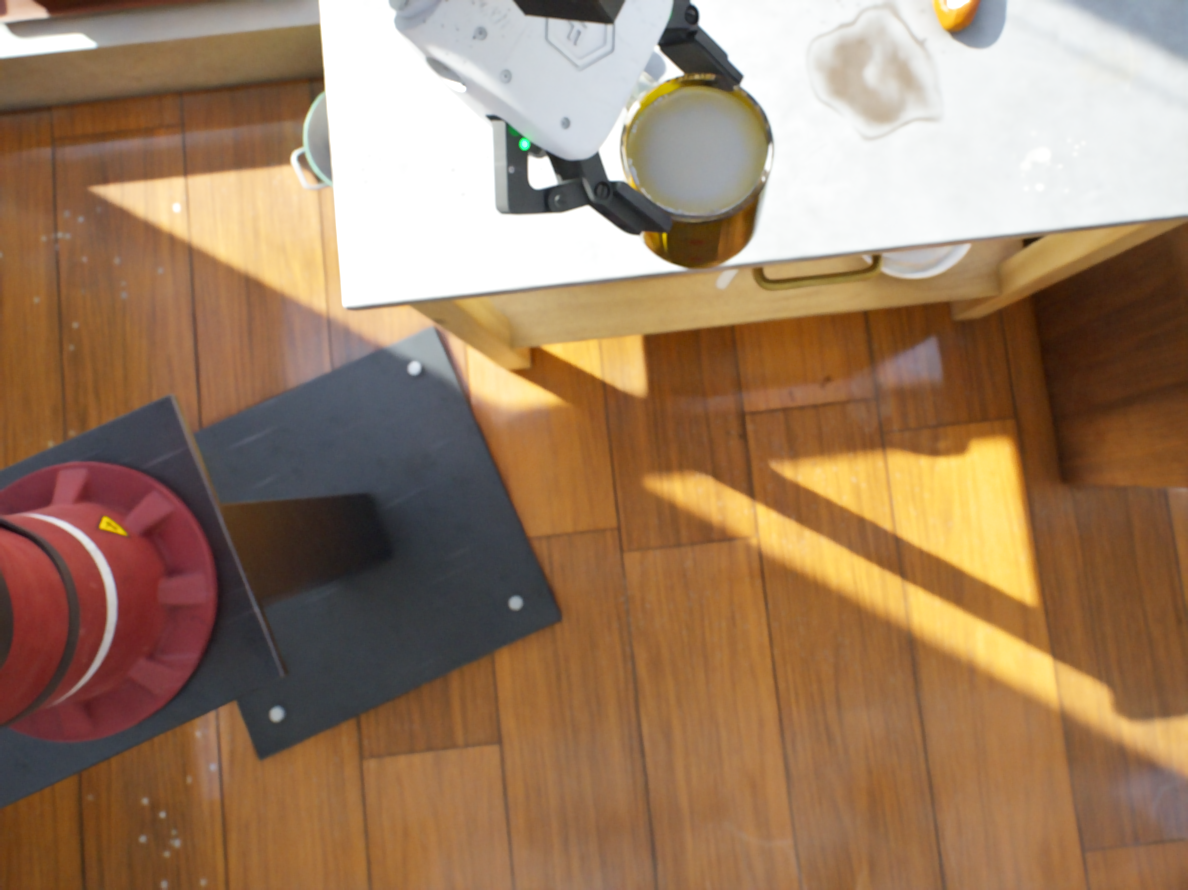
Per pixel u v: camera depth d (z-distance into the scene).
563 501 1.519
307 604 1.490
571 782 1.472
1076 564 1.505
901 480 1.521
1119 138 0.799
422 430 1.520
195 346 1.549
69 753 0.788
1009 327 1.547
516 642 1.496
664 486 1.521
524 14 0.395
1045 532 1.511
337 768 1.475
